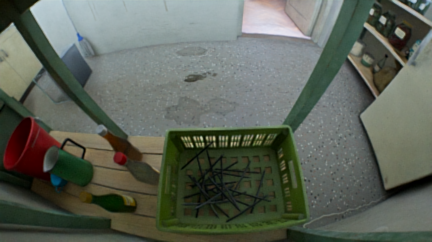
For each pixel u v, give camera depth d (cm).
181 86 102.7
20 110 42.3
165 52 128.1
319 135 79.6
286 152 47.9
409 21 51.1
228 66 113.8
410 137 40.2
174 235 42.3
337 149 73.9
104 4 94.4
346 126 82.1
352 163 68.1
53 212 20.9
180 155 58.1
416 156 35.1
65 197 44.9
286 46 132.3
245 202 48.0
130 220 44.1
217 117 88.1
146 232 42.1
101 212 44.3
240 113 89.4
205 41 136.2
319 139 78.2
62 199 44.0
